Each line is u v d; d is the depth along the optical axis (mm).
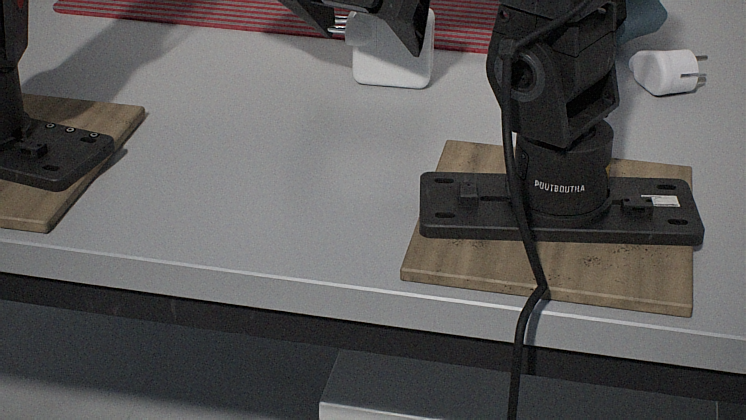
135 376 1564
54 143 920
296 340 844
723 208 889
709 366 771
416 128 992
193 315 853
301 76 1074
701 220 836
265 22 1171
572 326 778
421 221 830
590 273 796
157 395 1532
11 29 875
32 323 1657
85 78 1067
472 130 990
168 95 1039
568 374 810
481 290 794
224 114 1010
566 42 769
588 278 791
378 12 944
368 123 998
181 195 897
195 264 820
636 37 1124
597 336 778
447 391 1211
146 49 1121
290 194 900
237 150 957
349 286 801
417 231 838
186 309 851
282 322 839
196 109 1017
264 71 1082
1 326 1651
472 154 933
